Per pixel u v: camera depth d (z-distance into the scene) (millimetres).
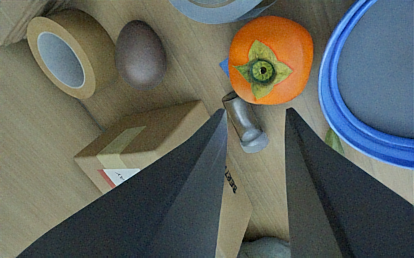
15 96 363
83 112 440
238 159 353
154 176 52
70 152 410
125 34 246
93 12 303
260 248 420
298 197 60
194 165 55
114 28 304
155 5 261
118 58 254
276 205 380
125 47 246
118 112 408
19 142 357
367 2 177
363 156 265
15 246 331
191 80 302
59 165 393
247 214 383
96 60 298
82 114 438
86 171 339
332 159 52
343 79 224
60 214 381
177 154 60
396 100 214
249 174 363
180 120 277
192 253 56
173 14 259
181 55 286
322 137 273
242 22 234
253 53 191
